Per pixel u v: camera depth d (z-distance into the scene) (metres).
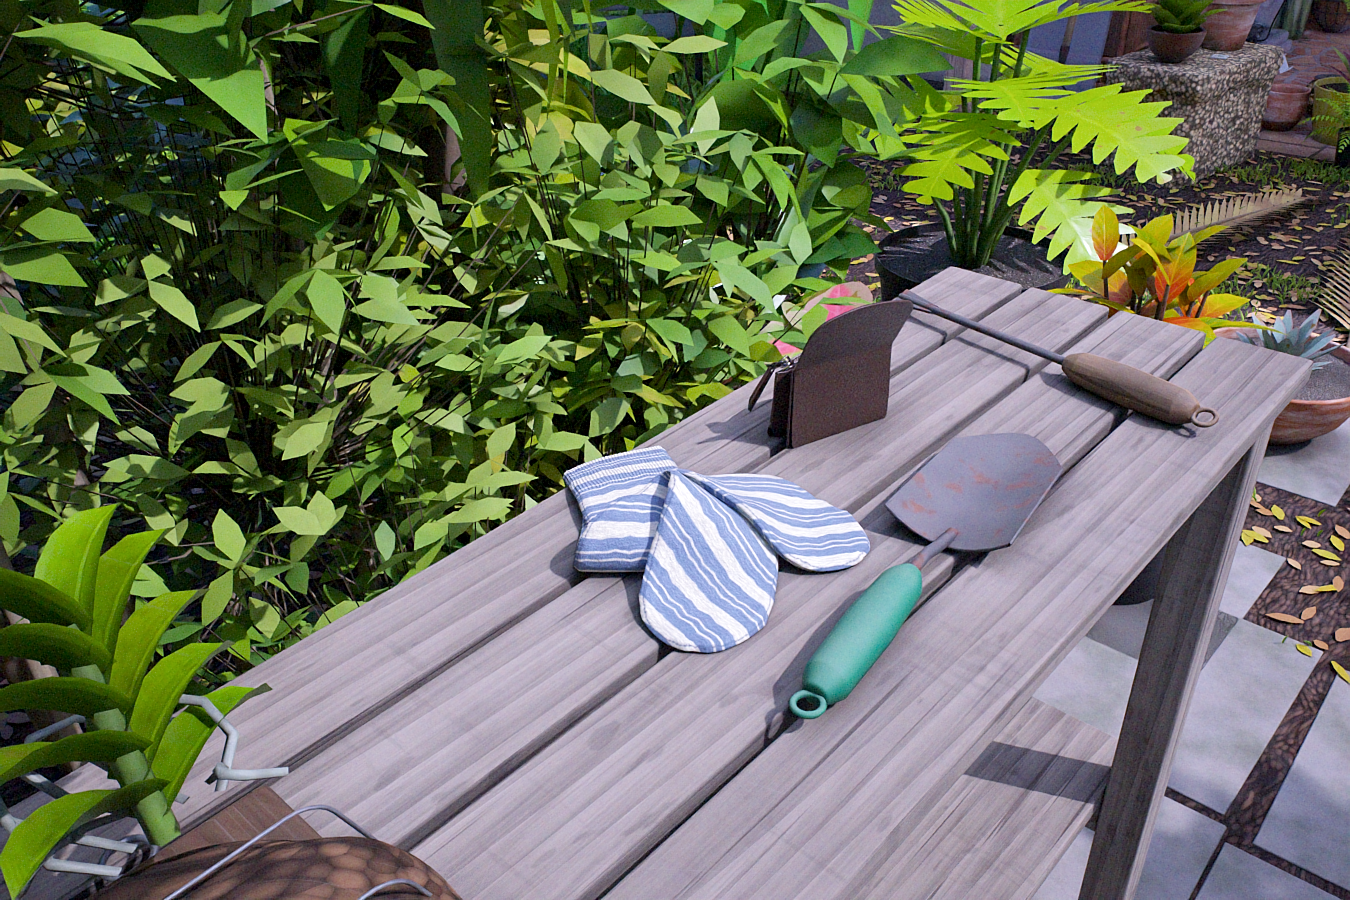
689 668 0.591
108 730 0.369
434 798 0.521
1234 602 1.732
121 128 1.148
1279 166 3.547
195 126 1.037
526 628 0.623
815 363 0.750
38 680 0.348
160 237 0.945
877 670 0.585
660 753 0.540
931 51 1.467
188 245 1.062
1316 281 2.769
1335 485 1.999
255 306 0.815
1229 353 0.883
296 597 1.821
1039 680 0.591
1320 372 2.109
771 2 1.802
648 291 1.250
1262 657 1.624
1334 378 2.087
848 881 0.476
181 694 0.403
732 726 0.554
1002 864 1.025
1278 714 1.527
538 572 0.667
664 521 0.646
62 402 0.951
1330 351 2.035
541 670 0.593
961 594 0.637
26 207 0.757
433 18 1.068
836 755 0.536
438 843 0.498
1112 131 1.886
